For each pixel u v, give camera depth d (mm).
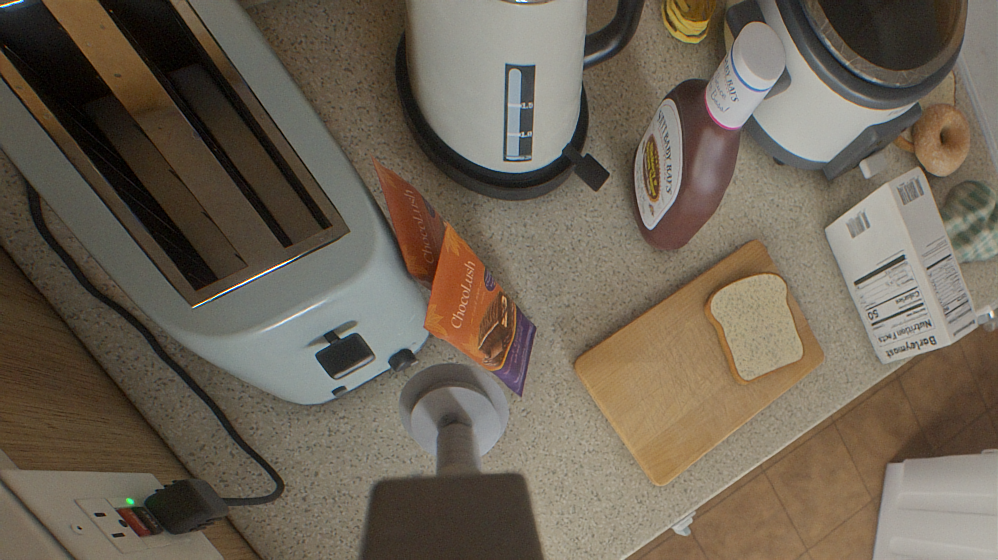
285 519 510
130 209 316
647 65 605
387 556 94
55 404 377
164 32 352
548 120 481
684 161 484
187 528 325
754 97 416
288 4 490
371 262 360
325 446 518
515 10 370
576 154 545
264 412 500
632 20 496
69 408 388
